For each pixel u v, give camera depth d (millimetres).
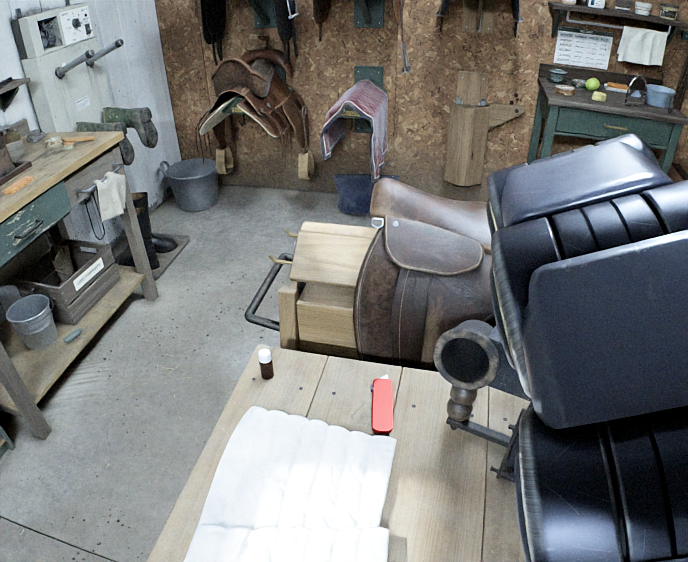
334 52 2793
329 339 1200
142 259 2325
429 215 1032
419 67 2729
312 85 2949
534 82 2610
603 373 96
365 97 2536
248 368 960
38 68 1964
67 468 1702
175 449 1773
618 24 2293
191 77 3090
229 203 3310
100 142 1885
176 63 3051
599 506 85
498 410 857
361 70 2801
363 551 647
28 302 1984
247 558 643
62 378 2065
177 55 3016
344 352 1214
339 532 672
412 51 2683
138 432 1835
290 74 2795
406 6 2538
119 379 2056
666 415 89
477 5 2423
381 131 2704
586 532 85
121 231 2941
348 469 764
